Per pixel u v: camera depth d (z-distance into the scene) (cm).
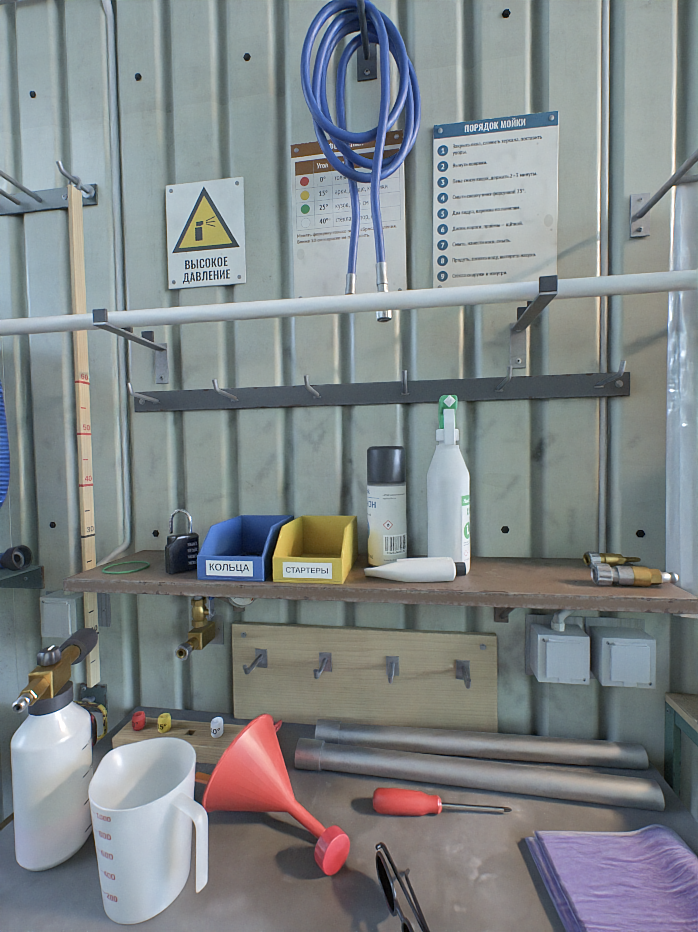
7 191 86.2
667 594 53.2
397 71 74.7
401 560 60.1
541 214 71.0
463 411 74.9
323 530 76.2
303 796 62.4
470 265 73.0
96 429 85.1
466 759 64.5
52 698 52.8
